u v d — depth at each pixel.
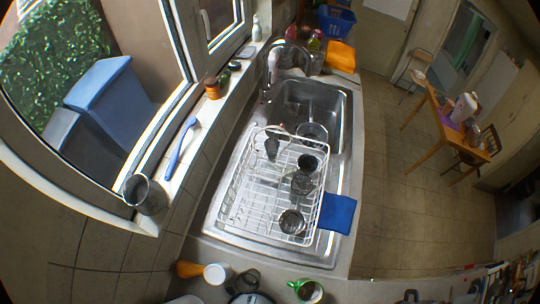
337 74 1.048
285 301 0.491
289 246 0.598
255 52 0.889
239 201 0.683
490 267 0.390
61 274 0.113
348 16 1.421
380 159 1.796
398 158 1.801
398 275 1.173
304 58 0.994
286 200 0.660
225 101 0.699
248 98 0.950
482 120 1.544
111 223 0.276
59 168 0.203
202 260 0.561
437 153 1.834
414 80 1.890
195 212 0.652
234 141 0.815
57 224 0.135
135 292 0.324
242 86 0.836
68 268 0.135
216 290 0.506
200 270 0.512
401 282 0.484
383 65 2.429
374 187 1.638
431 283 0.448
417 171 1.711
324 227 0.620
